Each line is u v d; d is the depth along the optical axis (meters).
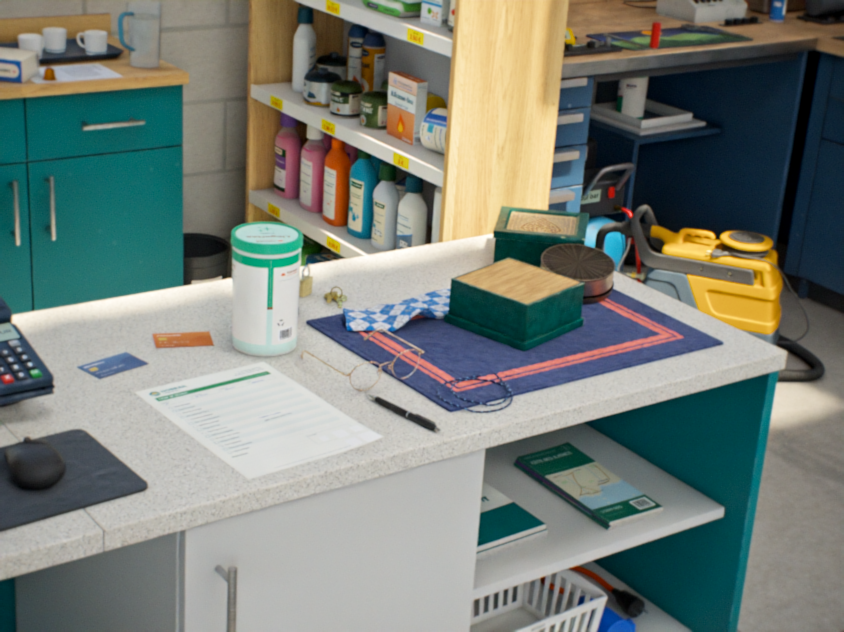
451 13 3.629
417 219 3.932
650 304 2.523
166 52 4.457
